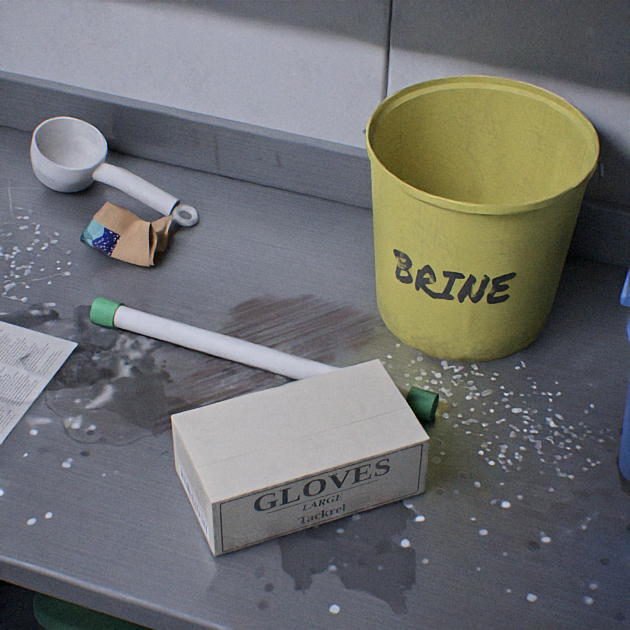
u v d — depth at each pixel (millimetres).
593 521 1319
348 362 1483
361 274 1595
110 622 1720
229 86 1664
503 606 1243
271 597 1249
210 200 1701
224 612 1236
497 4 1463
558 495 1343
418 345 1488
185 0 1604
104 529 1307
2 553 1285
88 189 1716
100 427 1408
